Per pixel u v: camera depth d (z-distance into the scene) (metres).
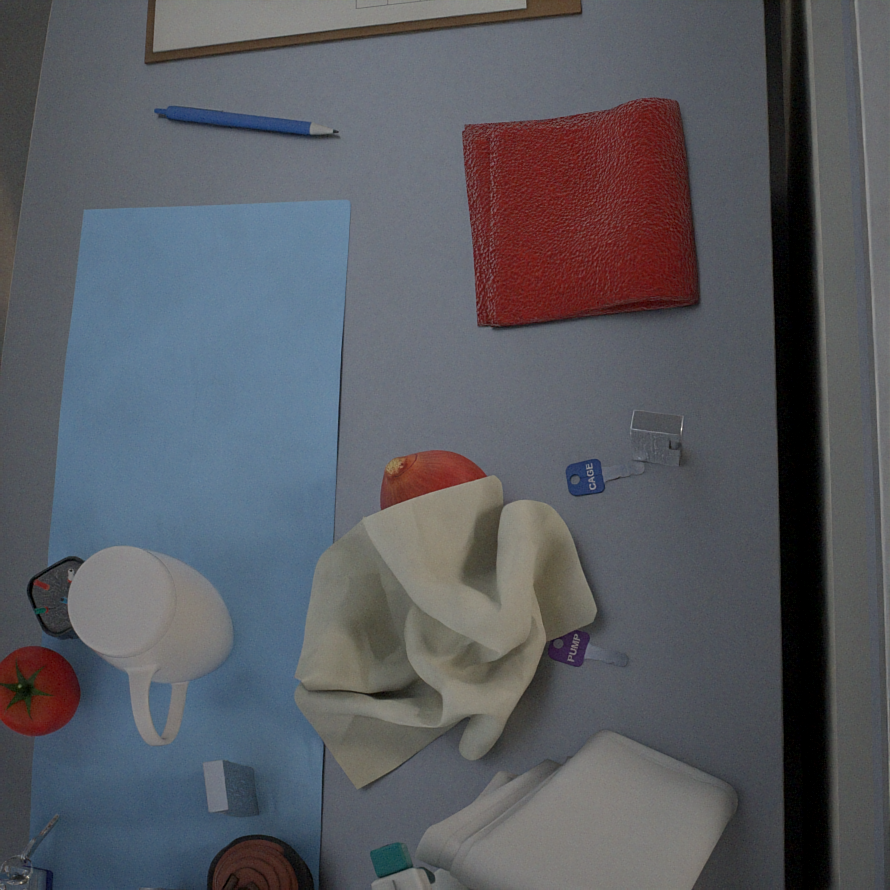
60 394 1.148
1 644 1.093
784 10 1.958
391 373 1.133
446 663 1.013
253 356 1.141
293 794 1.042
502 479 1.103
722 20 1.199
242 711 1.063
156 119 1.212
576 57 1.199
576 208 1.152
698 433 1.102
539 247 1.146
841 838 0.939
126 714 1.070
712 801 0.971
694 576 1.072
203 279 1.165
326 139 1.195
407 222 1.168
